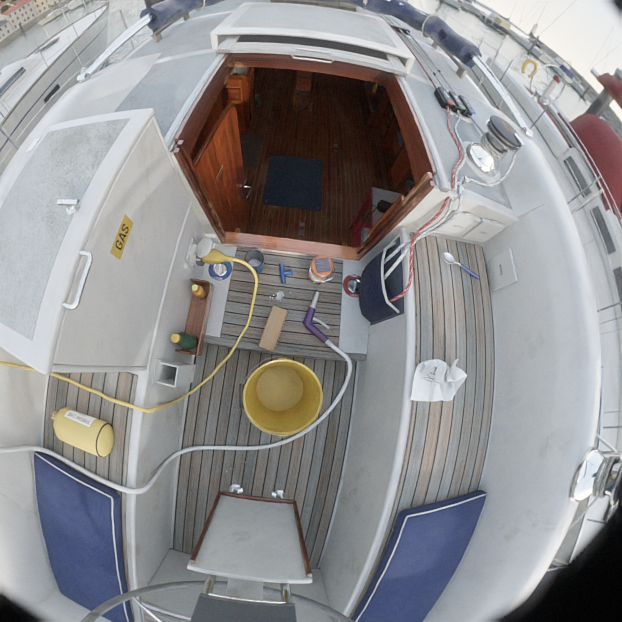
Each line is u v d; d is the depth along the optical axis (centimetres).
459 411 53.7
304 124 355.2
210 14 133.5
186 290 91.8
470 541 28.3
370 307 87.9
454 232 72.3
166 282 71.7
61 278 31.2
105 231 40.8
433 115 73.8
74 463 45.6
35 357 26.2
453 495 41.8
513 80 219.2
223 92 203.3
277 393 97.6
